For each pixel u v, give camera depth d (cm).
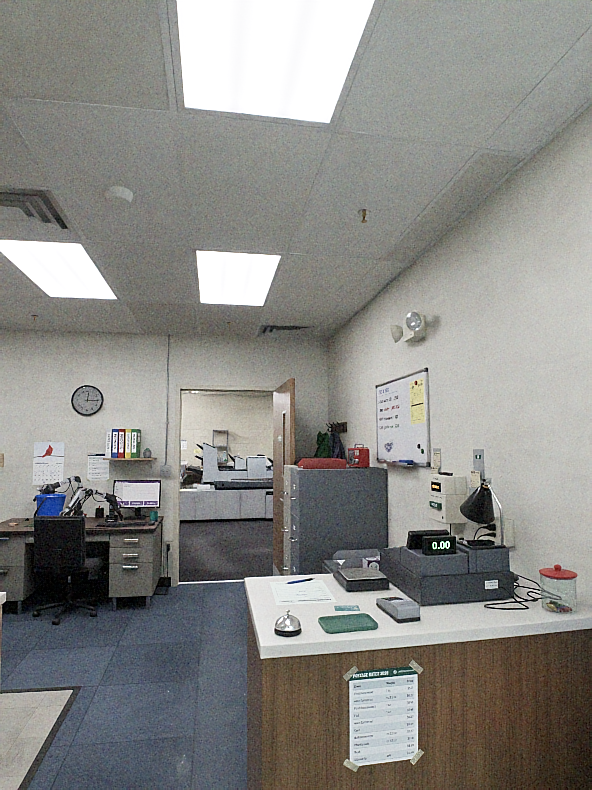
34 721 249.0
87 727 245.2
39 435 490.3
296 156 197.4
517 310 204.4
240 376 532.4
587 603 161.8
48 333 501.3
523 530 197.7
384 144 189.0
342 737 138.1
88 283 354.8
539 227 190.3
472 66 147.5
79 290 370.9
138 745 231.0
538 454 189.6
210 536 770.4
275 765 134.1
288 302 405.7
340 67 149.0
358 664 141.0
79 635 366.6
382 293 372.5
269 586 186.0
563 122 173.1
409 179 214.6
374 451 385.5
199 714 259.7
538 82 153.6
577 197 169.5
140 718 254.8
